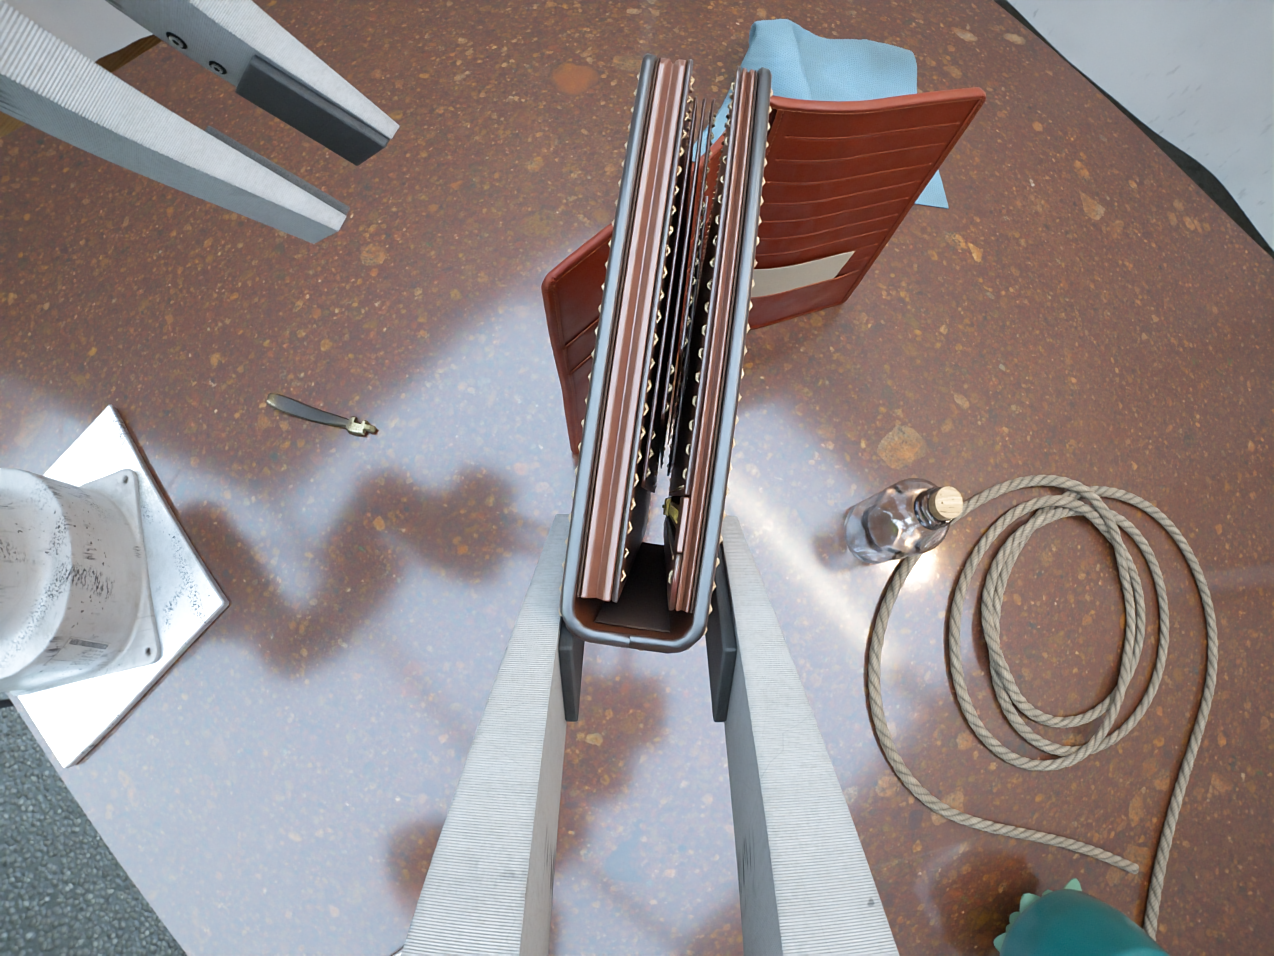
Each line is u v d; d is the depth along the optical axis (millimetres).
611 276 95
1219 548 415
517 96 454
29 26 73
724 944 346
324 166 435
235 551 377
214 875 334
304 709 362
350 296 414
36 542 284
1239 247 477
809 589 393
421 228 427
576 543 94
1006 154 473
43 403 387
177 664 360
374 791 355
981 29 507
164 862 332
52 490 296
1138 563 408
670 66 97
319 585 377
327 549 382
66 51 76
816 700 380
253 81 100
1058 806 371
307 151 437
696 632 94
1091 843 366
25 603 275
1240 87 434
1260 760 383
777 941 58
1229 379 447
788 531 399
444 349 410
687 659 381
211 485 384
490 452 399
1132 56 465
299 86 100
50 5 413
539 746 78
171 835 336
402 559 383
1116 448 425
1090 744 367
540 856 72
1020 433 421
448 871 62
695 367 126
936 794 371
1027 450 419
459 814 69
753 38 432
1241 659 398
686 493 94
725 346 96
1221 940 356
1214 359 449
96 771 340
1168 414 434
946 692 384
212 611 360
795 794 72
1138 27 448
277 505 385
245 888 334
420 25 468
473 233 427
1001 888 358
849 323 429
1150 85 471
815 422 413
